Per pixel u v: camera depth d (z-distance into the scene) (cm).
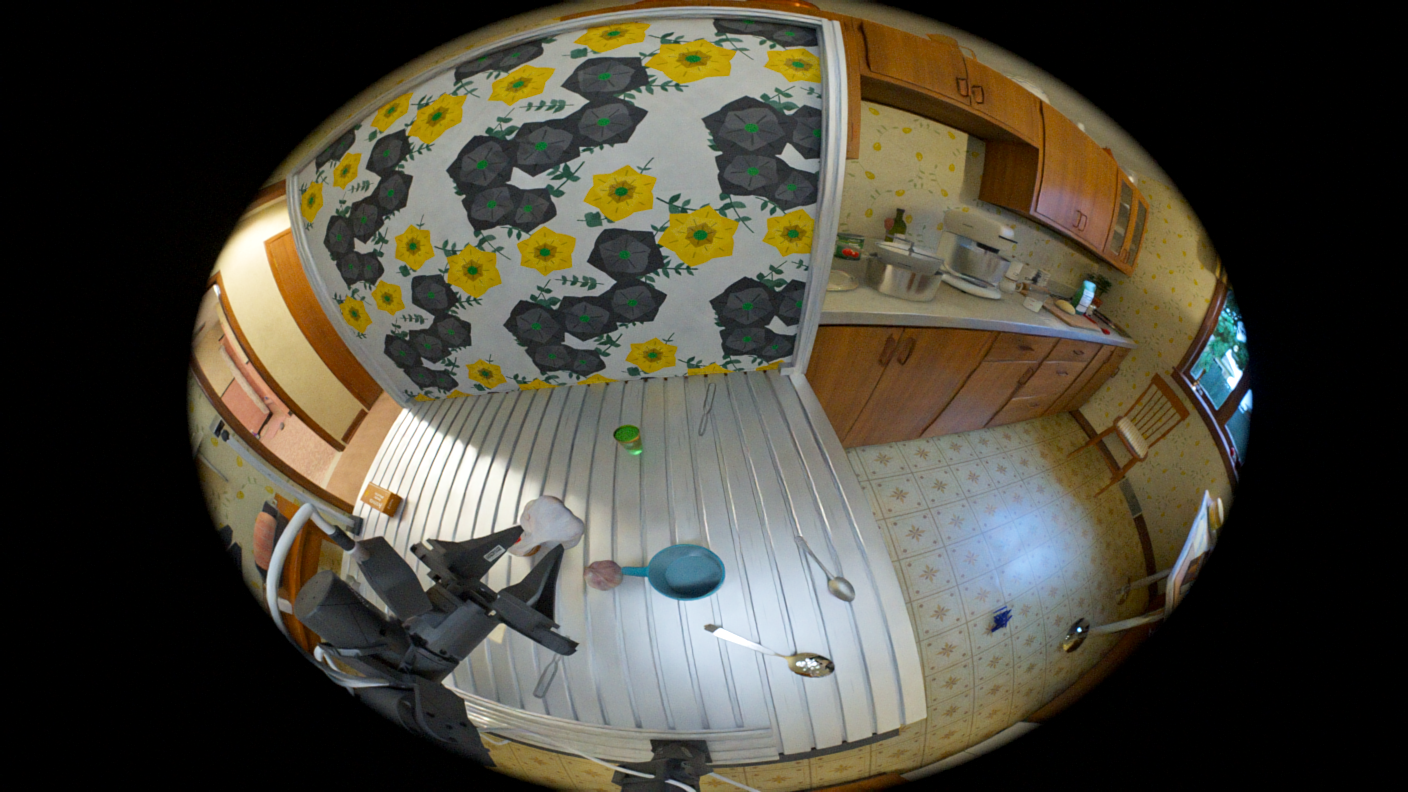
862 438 119.6
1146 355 70.6
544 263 44.3
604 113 23.1
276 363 61.4
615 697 19.4
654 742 10.8
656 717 16.7
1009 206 64.7
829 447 55.2
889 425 113.2
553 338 58.3
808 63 15.1
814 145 30.8
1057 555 73.4
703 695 20.9
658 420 61.3
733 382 70.0
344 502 65.5
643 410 65.1
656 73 17.2
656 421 61.1
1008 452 128.2
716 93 22.0
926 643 60.6
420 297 42.6
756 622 31.2
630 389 68.7
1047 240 87.4
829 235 43.6
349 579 20.9
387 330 45.9
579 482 49.7
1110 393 107.5
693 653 27.1
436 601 10.0
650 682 22.5
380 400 170.6
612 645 27.3
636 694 20.4
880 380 89.4
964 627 61.7
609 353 63.8
